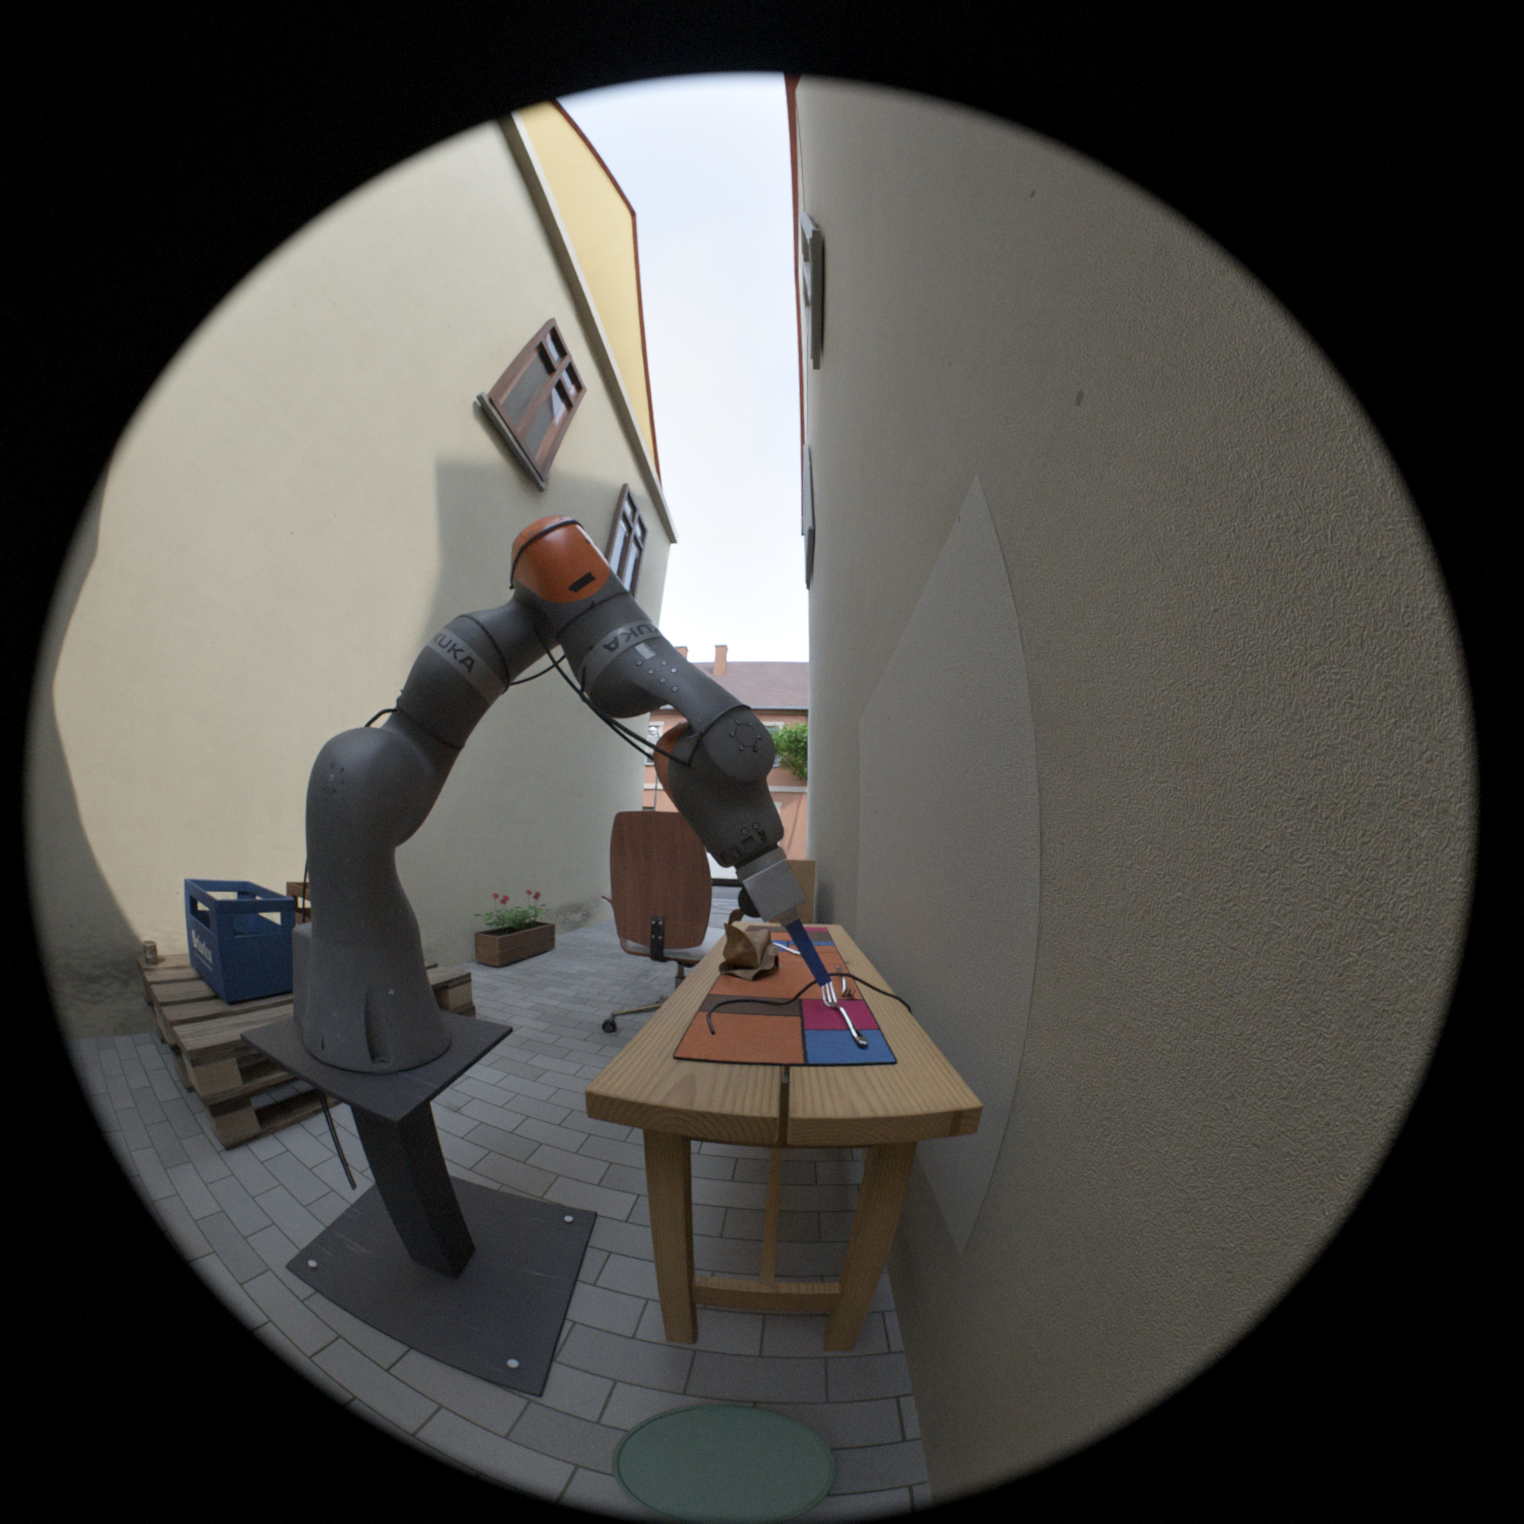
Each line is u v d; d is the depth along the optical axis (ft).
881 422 2.746
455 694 1.594
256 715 3.154
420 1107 1.062
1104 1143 0.588
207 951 1.656
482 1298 0.998
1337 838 0.213
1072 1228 0.537
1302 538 0.185
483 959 7.850
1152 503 0.522
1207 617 0.465
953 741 1.952
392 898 1.418
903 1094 1.052
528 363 6.497
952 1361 0.566
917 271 1.110
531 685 10.368
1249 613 0.358
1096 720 0.882
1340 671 0.185
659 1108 0.999
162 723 1.631
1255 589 0.328
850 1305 1.053
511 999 6.287
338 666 4.529
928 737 2.347
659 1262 1.159
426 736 1.662
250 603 2.673
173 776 1.873
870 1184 1.168
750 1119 0.977
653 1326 1.155
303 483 2.801
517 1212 1.862
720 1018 1.689
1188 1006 0.490
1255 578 0.321
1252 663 0.376
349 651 4.697
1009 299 0.623
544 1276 1.349
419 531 5.569
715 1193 2.510
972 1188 1.106
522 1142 2.757
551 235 4.046
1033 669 1.190
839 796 6.852
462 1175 2.082
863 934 4.164
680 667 1.719
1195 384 0.237
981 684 1.603
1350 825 0.187
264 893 2.661
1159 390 0.338
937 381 1.462
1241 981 0.374
